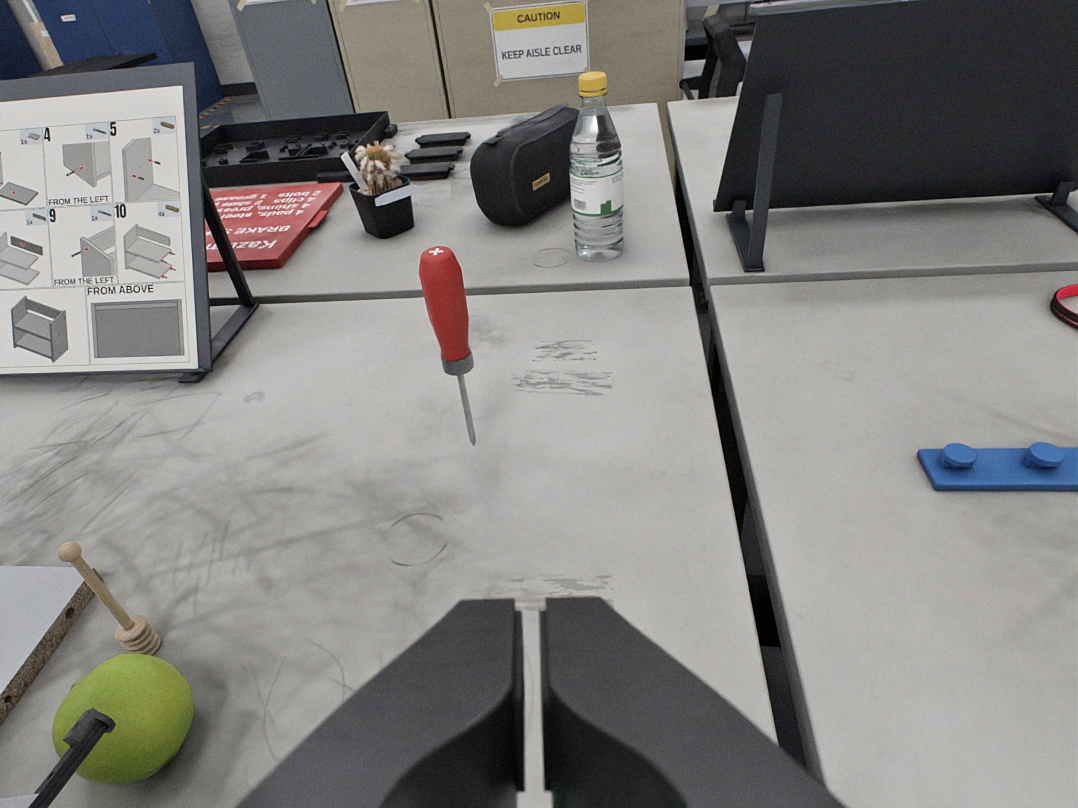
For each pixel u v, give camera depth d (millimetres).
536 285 827
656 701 76
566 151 963
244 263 938
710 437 578
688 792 64
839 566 463
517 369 687
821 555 472
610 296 784
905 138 758
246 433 649
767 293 753
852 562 465
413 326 776
